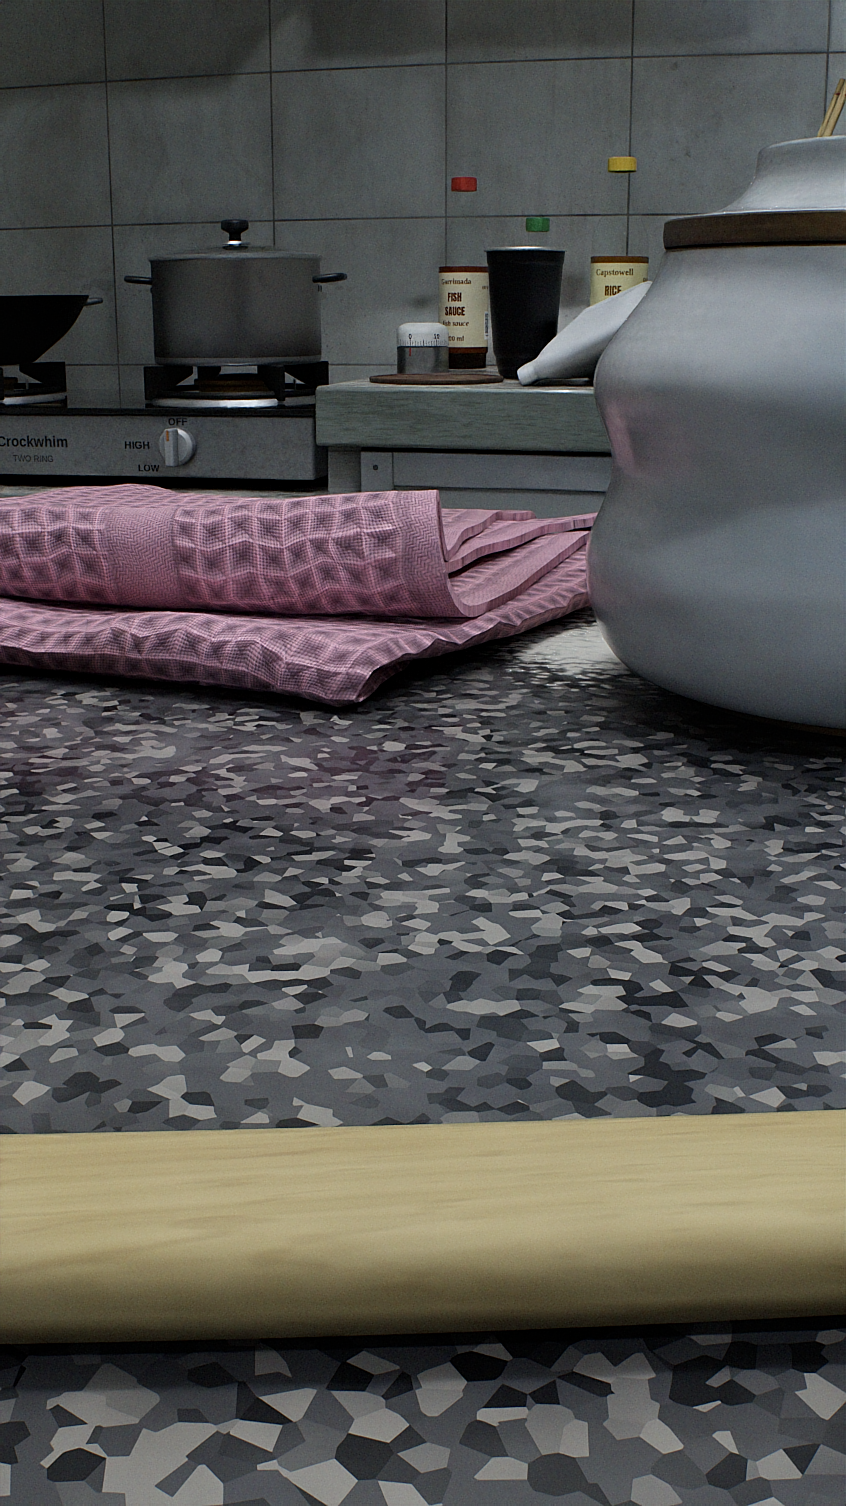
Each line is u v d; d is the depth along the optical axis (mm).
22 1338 128
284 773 292
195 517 375
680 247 325
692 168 2006
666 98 1989
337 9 2063
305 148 2129
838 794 278
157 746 311
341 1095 174
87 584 383
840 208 280
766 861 245
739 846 252
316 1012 194
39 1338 128
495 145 2063
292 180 2147
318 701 337
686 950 212
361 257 2153
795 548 289
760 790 281
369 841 256
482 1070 179
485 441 1590
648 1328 134
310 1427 122
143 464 1771
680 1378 127
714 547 299
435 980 203
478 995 199
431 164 2092
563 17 1992
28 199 2255
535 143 2048
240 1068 180
